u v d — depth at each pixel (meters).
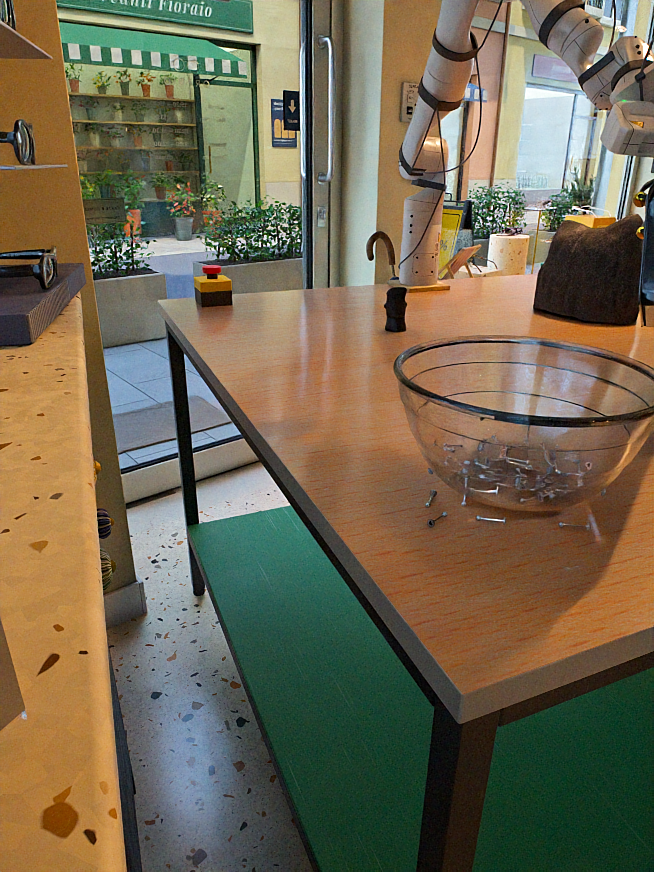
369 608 0.511
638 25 3.293
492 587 0.460
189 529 1.571
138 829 1.090
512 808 0.894
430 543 0.513
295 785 0.927
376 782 0.932
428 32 2.033
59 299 0.697
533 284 1.605
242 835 1.083
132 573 1.566
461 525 0.538
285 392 0.842
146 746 1.248
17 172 1.124
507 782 0.933
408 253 1.488
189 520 1.585
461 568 0.481
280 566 1.432
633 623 0.424
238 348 1.036
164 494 2.191
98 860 0.154
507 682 0.380
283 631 1.234
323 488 0.597
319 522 0.566
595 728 1.023
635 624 0.423
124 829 0.728
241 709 1.337
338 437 0.707
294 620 1.264
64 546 0.280
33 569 0.264
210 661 1.465
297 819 0.896
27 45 0.647
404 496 0.584
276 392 0.842
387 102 2.021
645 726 1.026
